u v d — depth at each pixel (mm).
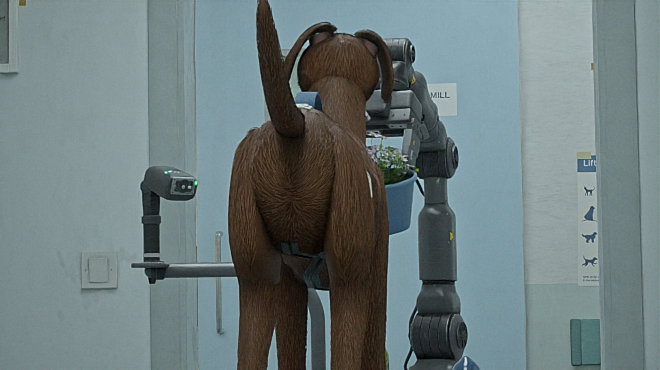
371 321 2032
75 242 3722
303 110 1763
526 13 4958
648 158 3589
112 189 3720
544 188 4921
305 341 2059
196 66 5006
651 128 3592
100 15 3747
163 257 3690
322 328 2762
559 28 4944
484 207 4882
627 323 3566
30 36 3762
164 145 3705
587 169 4909
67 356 3708
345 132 1762
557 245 4906
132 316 3697
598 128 3644
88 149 3731
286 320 2043
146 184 2678
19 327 3725
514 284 4858
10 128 3755
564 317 4891
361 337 1758
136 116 3723
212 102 4993
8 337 3727
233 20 5001
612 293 3573
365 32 2184
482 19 4915
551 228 4911
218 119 4988
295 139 1713
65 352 3710
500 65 4901
